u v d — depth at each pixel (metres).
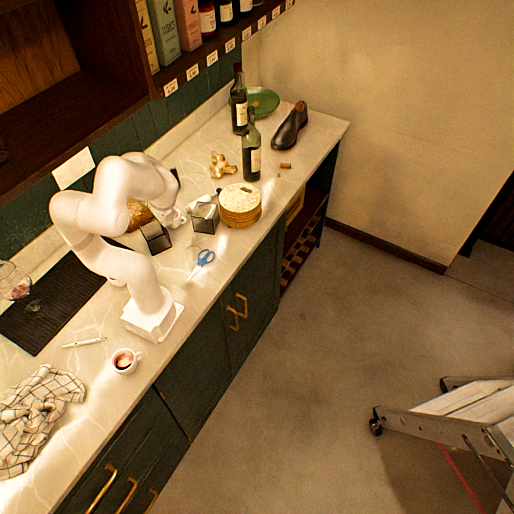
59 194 0.773
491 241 2.268
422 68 1.606
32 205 1.160
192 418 1.524
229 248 1.299
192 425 1.565
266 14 1.343
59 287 1.202
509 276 2.314
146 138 1.472
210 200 1.420
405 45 1.581
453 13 1.425
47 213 1.218
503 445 1.047
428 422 1.366
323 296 2.249
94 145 1.274
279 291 1.928
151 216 1.360
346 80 1.819
